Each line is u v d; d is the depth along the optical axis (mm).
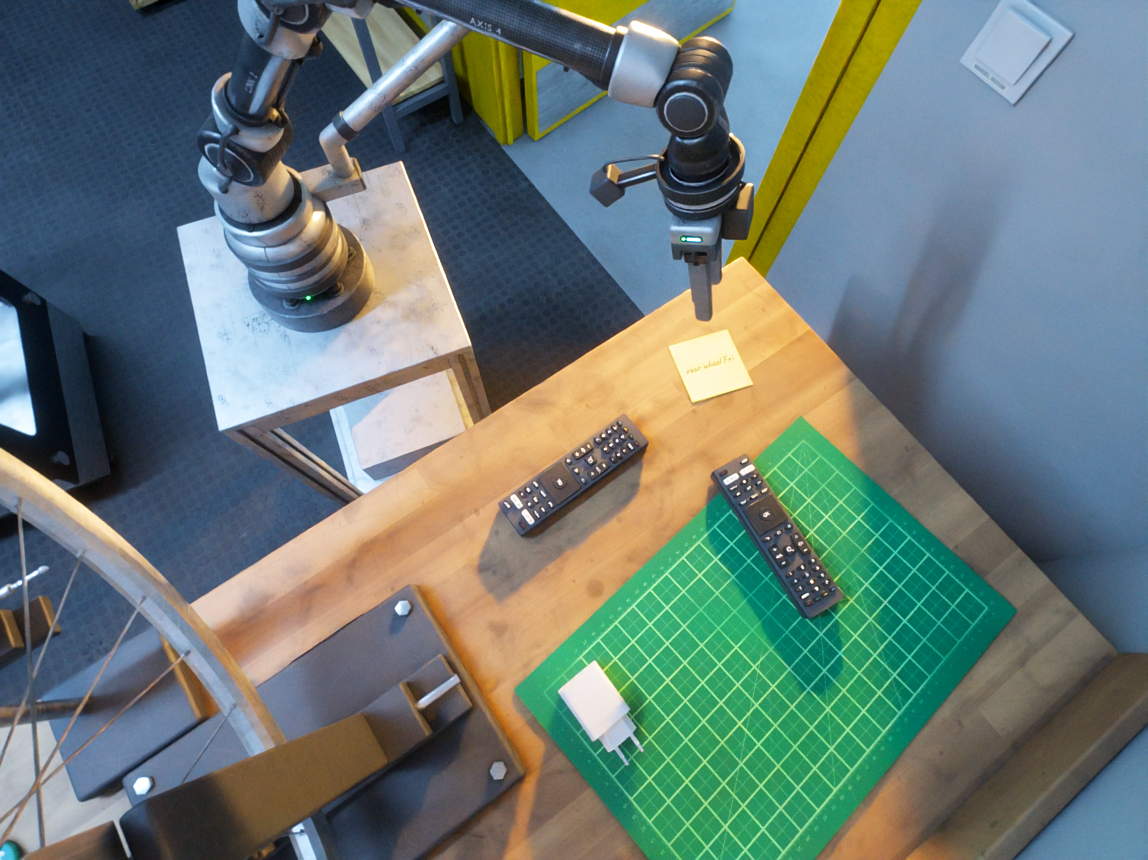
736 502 644
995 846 497
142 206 1910
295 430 1651
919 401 1029
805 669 605
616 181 500
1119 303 682
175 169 1961
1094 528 875
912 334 961
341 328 896
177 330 1757
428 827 542
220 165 613
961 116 714
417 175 1954
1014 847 496
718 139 430
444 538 653
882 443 691
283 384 864
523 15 397
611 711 566
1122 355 710
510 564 643
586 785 572
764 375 720
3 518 1567
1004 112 673
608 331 1758
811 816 561
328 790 398
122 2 2229
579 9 1695
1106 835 463
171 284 1811
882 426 698
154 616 470
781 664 607
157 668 587
